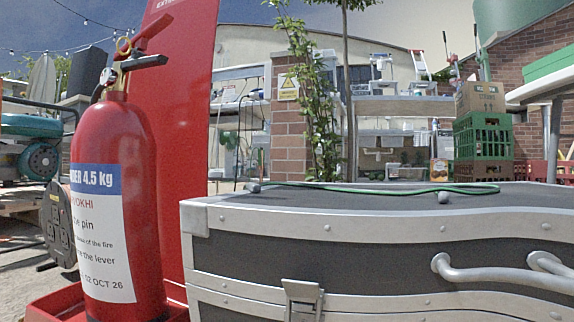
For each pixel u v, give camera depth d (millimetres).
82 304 343
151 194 353
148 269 327
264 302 226
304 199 304
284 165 1841
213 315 244
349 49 4664
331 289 206
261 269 227
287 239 221
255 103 2223
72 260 544
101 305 275
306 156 1798
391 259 192
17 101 956
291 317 214
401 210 218
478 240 166
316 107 1377
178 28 459
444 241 177
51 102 3495
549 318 146
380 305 191
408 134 3758
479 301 160
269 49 5187
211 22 433
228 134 5082
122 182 304
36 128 1069
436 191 290
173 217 445
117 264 288
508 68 3564
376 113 2413
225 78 2346
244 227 233
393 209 225
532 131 3414
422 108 2047
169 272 449
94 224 279
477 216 167
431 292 177
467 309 164
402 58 4334
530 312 148
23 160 1055
